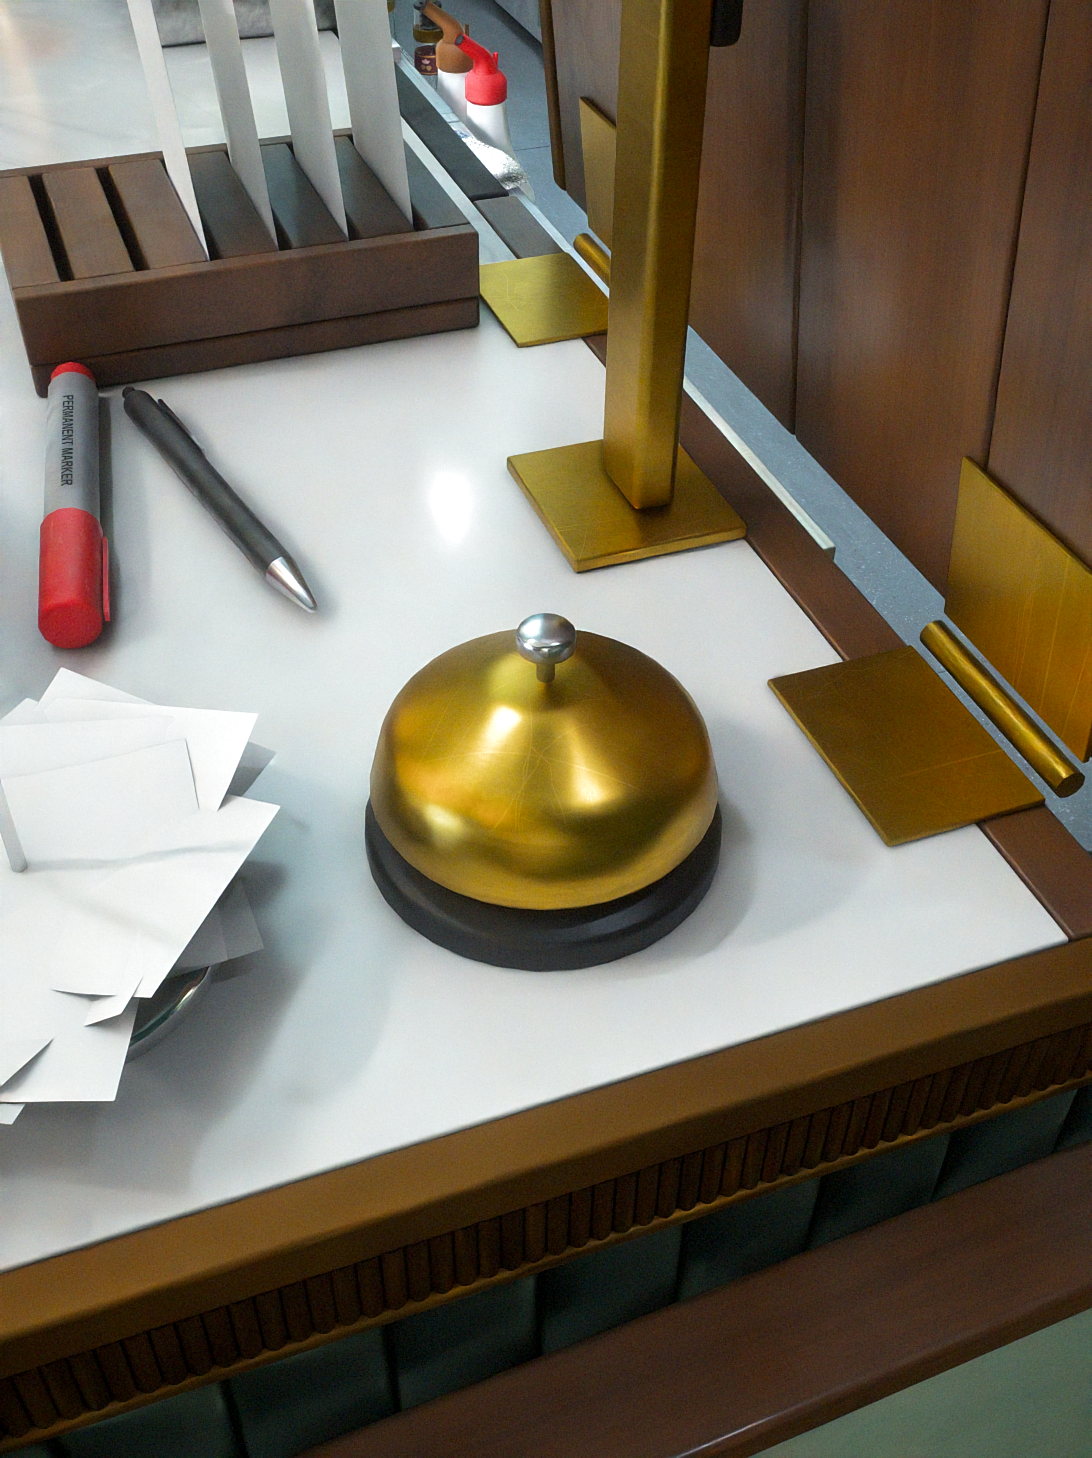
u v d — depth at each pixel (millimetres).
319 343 535
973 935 344
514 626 424
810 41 391
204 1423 378
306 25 492
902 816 368
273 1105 308
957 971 336
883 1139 344
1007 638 385
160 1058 316
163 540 452
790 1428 348
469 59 1509
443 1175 296
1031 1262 374
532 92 3664
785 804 374
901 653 414
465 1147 300
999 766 382
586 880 321
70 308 496
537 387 522
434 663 351
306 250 516
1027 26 308
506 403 514
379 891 351
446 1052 318
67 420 472
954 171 348
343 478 479
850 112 383
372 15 506
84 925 309
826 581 442
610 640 357
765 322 470
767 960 337
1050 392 339
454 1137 302
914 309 383
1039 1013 329
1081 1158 396
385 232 528
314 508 466
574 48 554
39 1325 272
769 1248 426
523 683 331
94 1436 362
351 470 482
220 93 549
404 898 339
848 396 433
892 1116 338
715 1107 308
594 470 475
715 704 401
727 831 367
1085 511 340
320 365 531
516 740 322
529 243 606
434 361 535
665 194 393
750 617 429
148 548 449
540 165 3337
